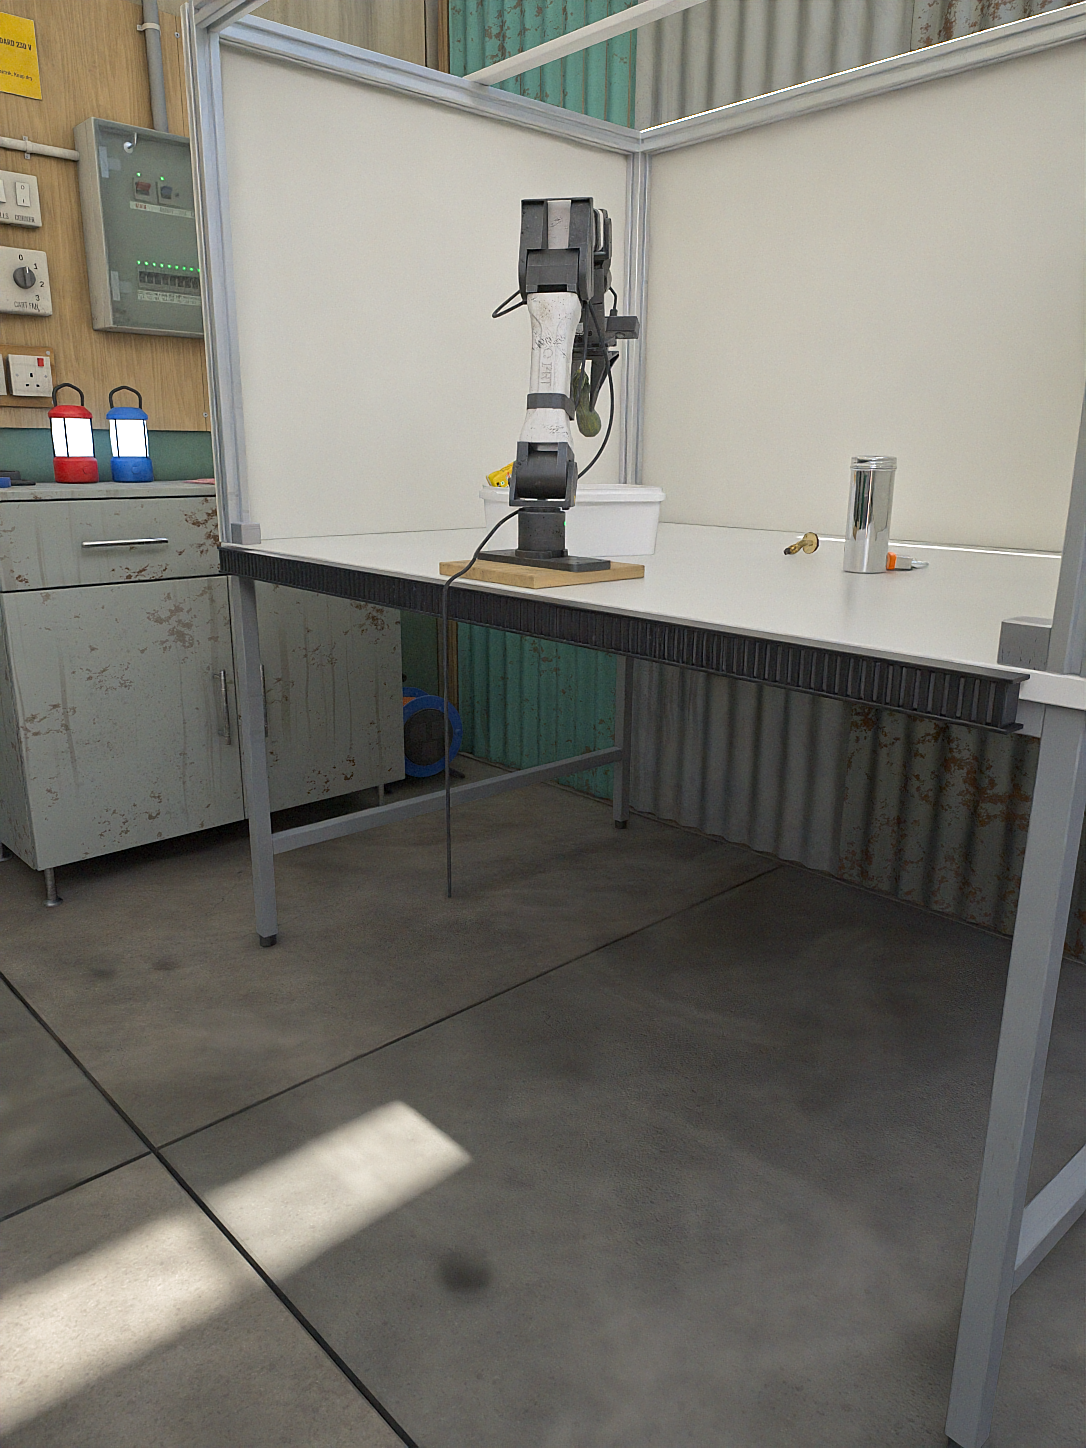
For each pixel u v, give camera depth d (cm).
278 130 175.5
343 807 280.5
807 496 212.7
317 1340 114.9
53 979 188.9
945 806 212.5
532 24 257.3
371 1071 161.9
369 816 211.7
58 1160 141.1
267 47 167.8
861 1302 118.7
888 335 193.9
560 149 215.3
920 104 182.3
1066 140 166.2
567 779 297.1
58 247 230.6
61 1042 170.3
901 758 219.7
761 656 96.0
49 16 220.8
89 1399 105.8
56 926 209.7
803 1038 172.0
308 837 202.9
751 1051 168.1
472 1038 171.2
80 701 209.9
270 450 186.0
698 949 202.4
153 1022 175.1
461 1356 111.2
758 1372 109.6
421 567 146.8
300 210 180.8
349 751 257.7
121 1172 138.9
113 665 213.1
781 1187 137.1
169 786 226.7
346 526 199.4
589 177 221.9
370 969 193.5
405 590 138.1
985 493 185.4
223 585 226.2
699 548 178.8
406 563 151.7
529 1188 136.6
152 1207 132.6
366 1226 129.6
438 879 234.2
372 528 203.3
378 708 261.2
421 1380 108.3
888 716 218.4
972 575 142.8
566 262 132.8
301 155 179.0
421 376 203.9
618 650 109.9
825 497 209.7
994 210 176.1
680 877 236.4
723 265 218.4
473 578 133.0
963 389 185.2
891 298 192.3
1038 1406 105.9
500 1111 152.4
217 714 231.2
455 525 216.6
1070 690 78.7
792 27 208.7
